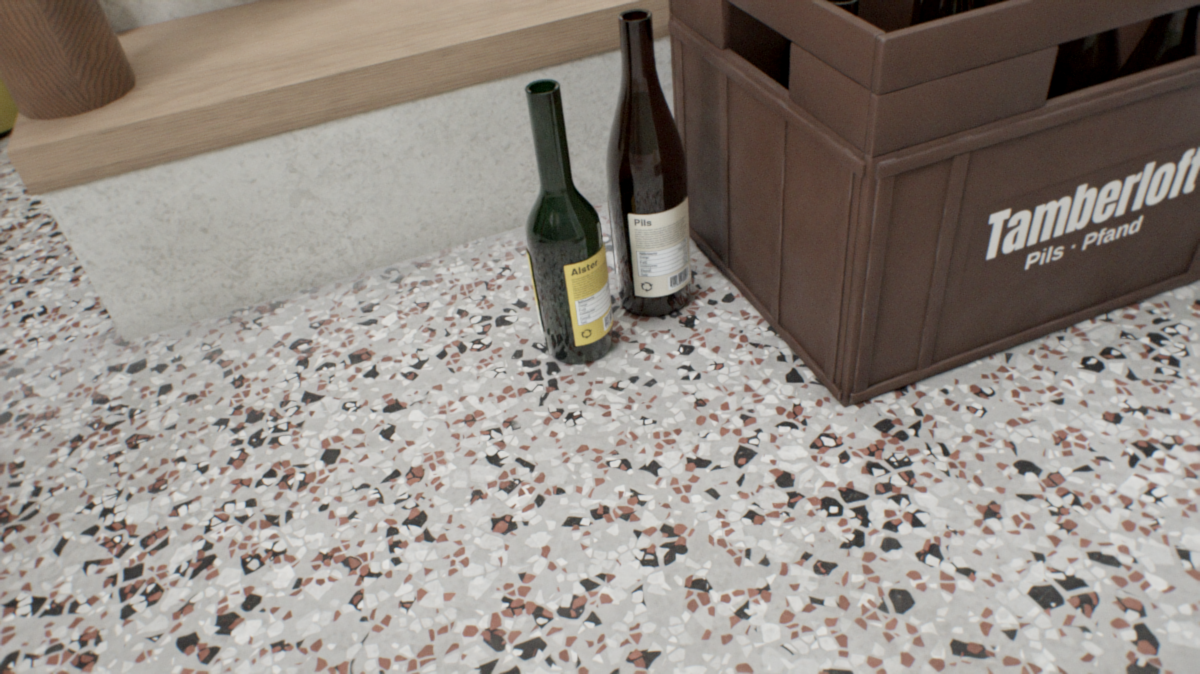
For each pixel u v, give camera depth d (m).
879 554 0.590
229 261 0.849
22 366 0.846
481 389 0.754
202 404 0.777
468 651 0.567
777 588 0.579
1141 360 0.700
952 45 0.527
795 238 0.682
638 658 0.551
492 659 0.561
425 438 0.717
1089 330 0.732
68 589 0.638
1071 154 0.617
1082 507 0.602
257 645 0.587
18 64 0.737
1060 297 0.709
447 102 0.835
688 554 0.606
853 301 0.629
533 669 0.553
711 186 0.804
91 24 0.753
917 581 0.572
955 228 0.616
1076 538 0.584
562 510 0.646
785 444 0.672
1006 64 0.550
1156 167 0.657
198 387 0.795
